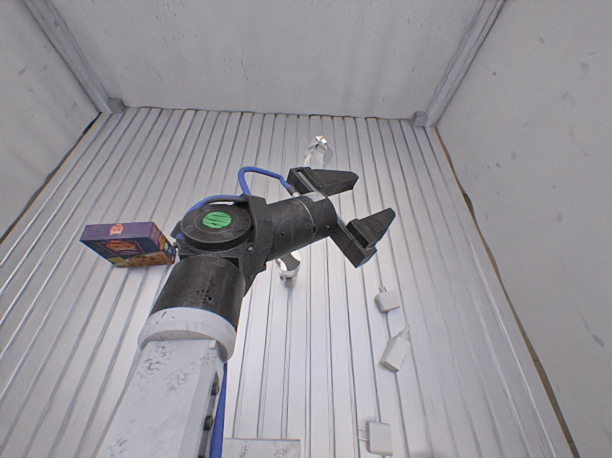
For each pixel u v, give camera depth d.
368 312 0.554
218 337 0.149
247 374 0.483
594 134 0.428
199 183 0.741
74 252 0.609
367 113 0.935
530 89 0.551
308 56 0.780
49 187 0.715
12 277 0.575
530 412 0.465
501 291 0.591
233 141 0.849
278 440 0.420
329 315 0.551
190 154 0.809
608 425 0.397
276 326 0.532
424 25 0.706
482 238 1.612
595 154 0.426
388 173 0.806
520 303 0.554
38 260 0.595
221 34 0.737
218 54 0.782
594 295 0.419
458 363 0.505
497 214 0.627
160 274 0.586
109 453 0.106
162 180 0.743
